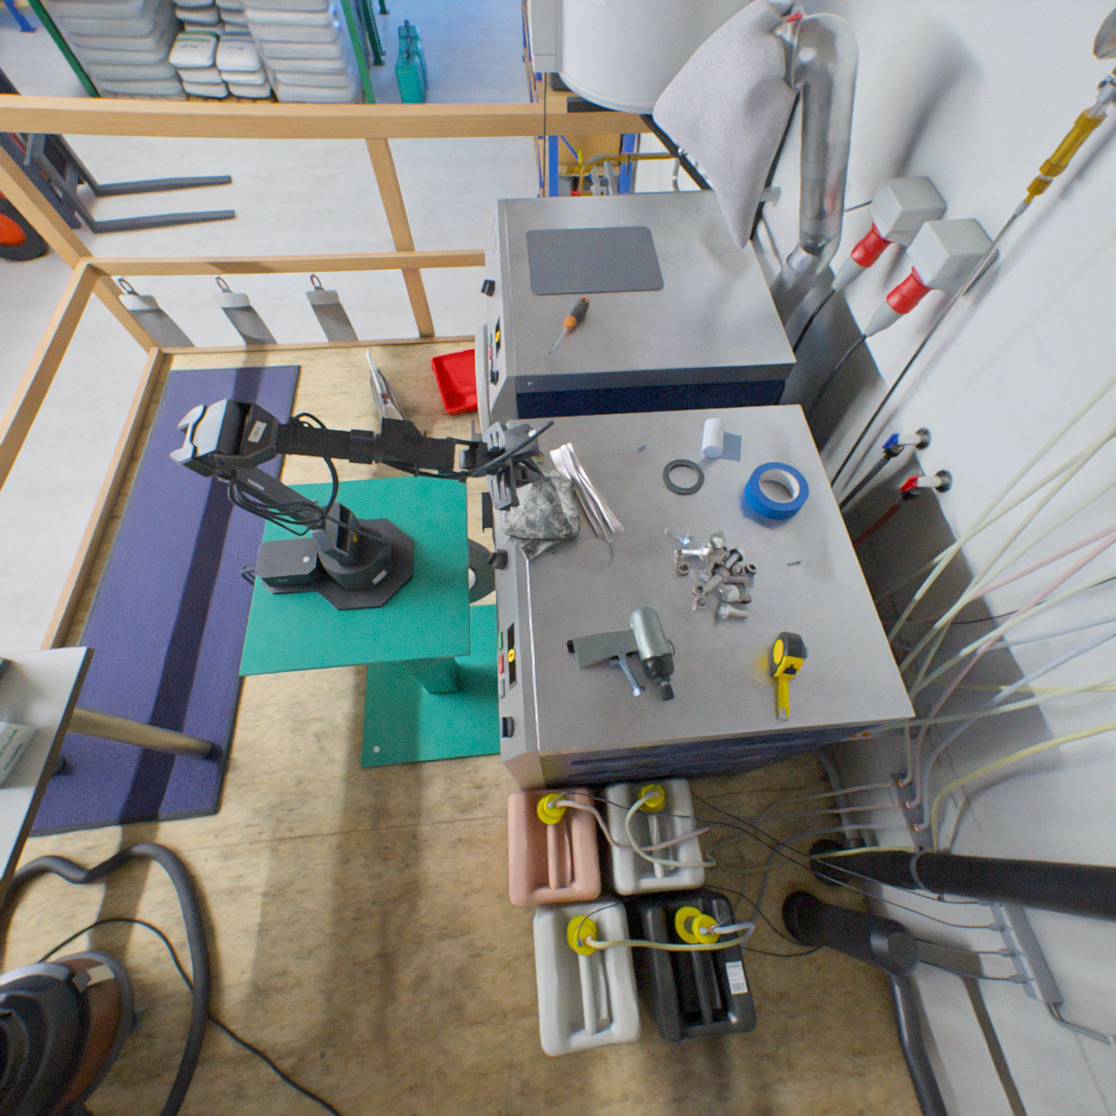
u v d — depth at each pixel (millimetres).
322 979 1593
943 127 1198
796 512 1133
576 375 1323
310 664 1059
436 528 1202
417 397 2602
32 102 1881
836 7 1555
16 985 1352
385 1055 1523
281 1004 1568
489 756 1875
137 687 1952
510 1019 1560
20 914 1660
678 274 1489
